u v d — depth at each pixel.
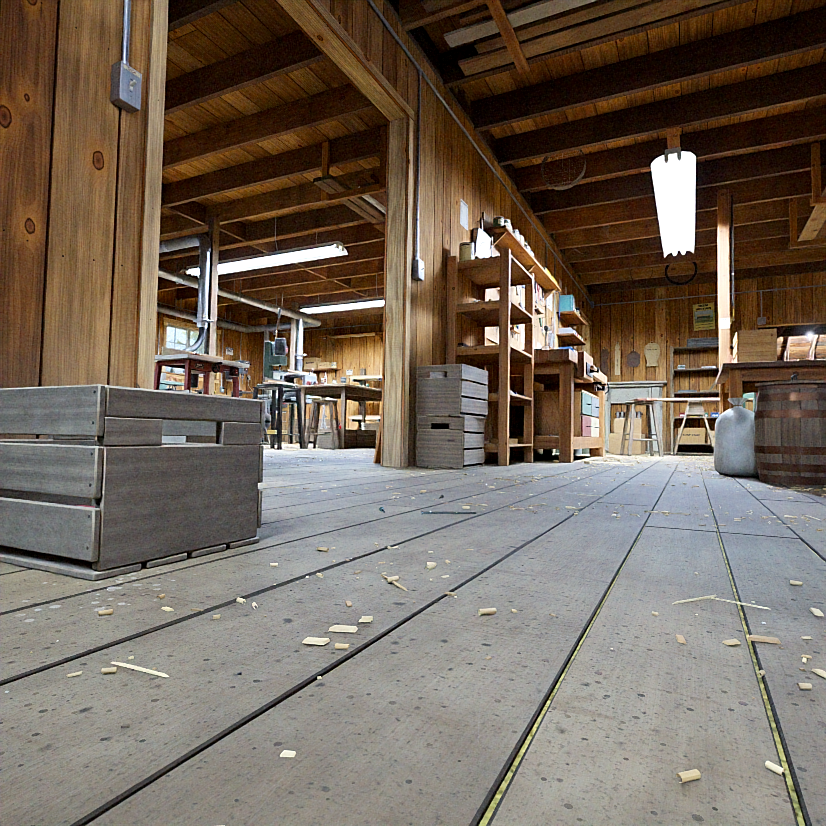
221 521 0.859
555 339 6.981
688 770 0.312
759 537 1.077
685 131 4.784
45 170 1.465
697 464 4.356
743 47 3.566
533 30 3.307
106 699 0.383
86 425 0.689
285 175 5.227
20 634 0.499
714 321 8.708
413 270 3.392
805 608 0.620
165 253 7.711
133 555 0.723
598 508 1.486
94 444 1.133
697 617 0.582
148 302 1.722
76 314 1.537
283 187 6.006
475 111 4.385
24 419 0.749
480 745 0.334
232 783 0.294
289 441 10.113
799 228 6.458
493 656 0.470
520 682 0.421
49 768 0.304
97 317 1.591
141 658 0.453
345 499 1.590
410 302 3.335
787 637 0.527
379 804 0.279
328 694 0.396
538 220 6.233
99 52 1.602
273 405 6.863
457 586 0.690
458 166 4.087
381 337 11.265
